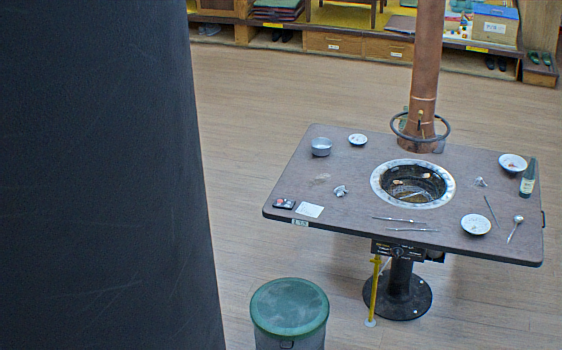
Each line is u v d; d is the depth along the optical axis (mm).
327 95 4939
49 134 131
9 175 131
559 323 2781
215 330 232
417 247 2327
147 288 176
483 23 5003
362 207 2494
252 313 2393
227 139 4395
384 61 5490
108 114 141
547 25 5238
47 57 123
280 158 4157
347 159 2803
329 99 4877
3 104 122
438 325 2846
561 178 3844
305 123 4556
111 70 137
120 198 154
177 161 173
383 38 5318
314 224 2430
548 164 3993
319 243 3402
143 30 143
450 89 4994
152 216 167
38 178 135
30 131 128
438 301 2981
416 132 2416
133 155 153
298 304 2409
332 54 5633
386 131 4422
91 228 151
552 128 4415
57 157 135
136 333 179
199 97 4987
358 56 5553
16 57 118
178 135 172
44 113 128
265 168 4060
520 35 5301
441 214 2434
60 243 147
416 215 2435
